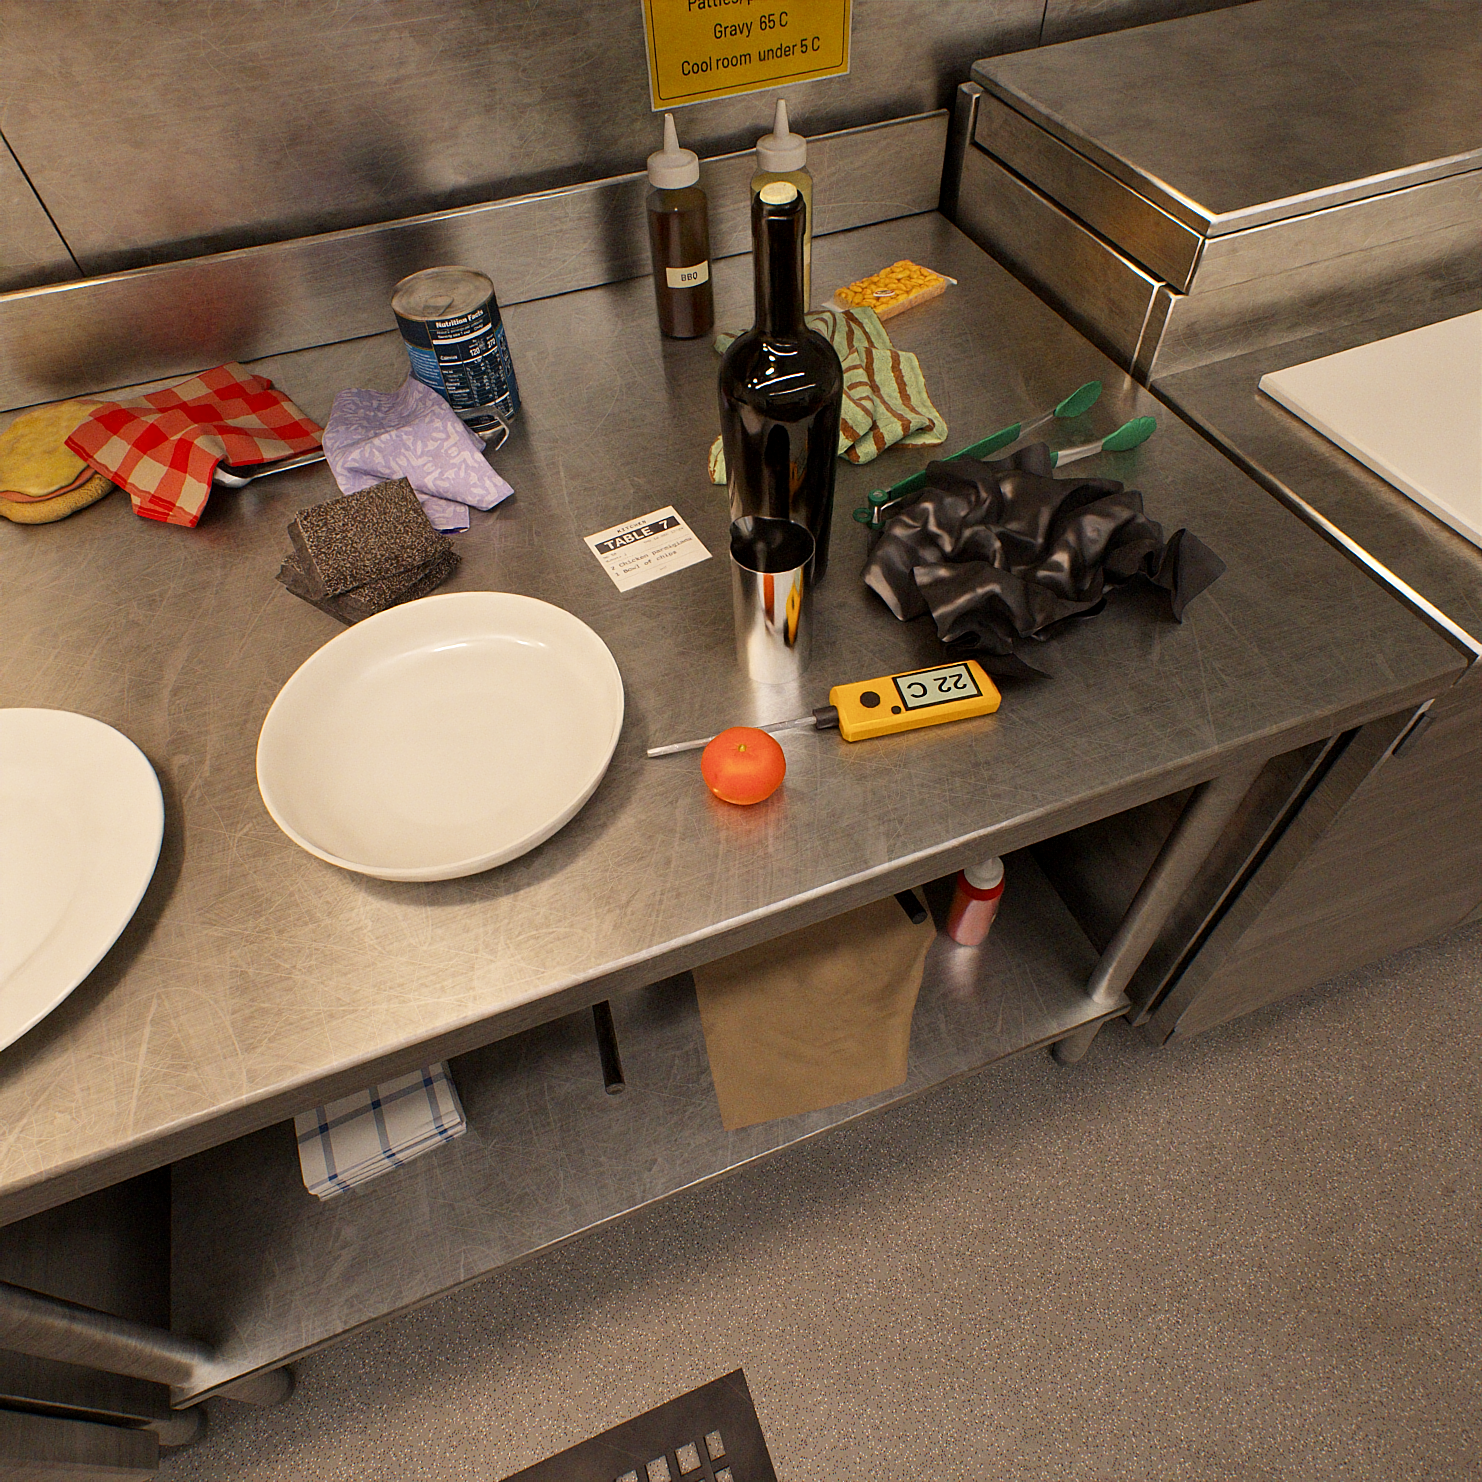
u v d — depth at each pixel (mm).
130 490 836
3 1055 547
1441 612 710
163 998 564
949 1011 1237
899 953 1284
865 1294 1245
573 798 579
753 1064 1204
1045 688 681
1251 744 653
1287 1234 1270
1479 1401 1158
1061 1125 1362
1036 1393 1175
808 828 617
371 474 838
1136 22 1103
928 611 733
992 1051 1204
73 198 878
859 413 818
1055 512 727
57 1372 918
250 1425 1190
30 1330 795
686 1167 1134
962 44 1052
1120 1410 1163
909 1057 1203
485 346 846
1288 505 803
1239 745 648
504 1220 1108
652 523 809
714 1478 1133
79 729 661
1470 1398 1160
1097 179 907
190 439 824
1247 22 1060
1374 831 926
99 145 858
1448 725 790
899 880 614
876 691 663
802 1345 1214
